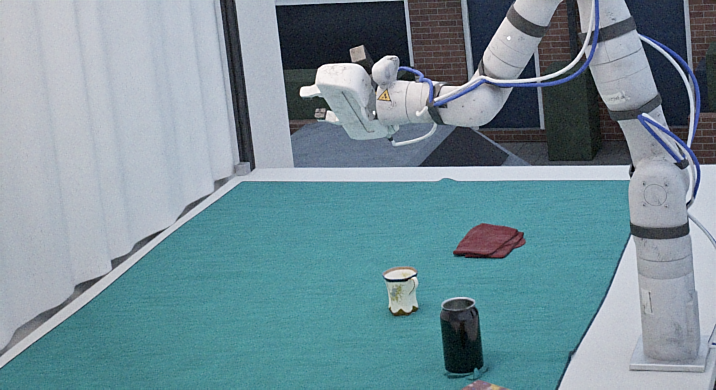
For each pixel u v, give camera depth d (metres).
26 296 2.955
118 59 3.319
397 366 2.588
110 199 3.260
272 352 2.695
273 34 4.187
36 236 2.982
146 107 3.396
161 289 3.061
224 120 3.790
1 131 2.889
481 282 2.934
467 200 3.438
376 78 2.525
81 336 2.854
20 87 2.939
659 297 2.467
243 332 2.800
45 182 3.001
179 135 3.581
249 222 3.429
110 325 2.895
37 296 2.989
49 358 2.765
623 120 2.478
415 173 3.684
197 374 2.633
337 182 3.668
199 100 3.644
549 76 2.455
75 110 3.114
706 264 2.919
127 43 3.345
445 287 2.915
